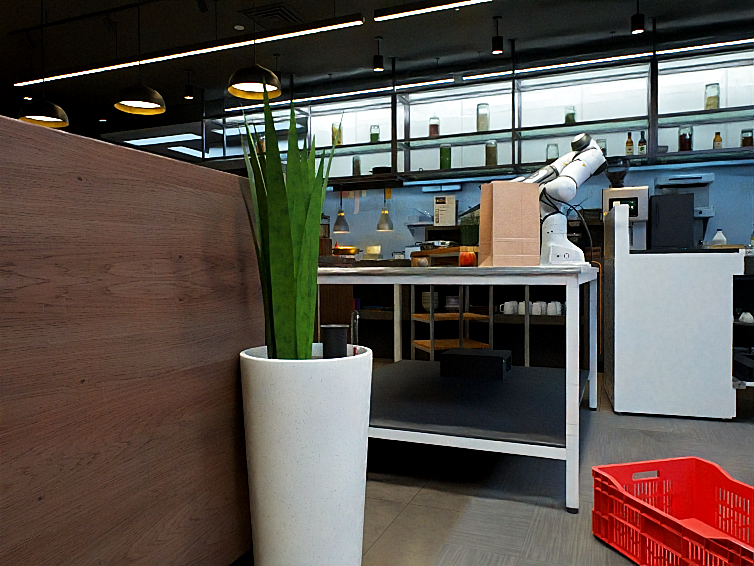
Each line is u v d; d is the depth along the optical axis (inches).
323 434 53.97
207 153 361.64
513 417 93.26
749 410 134.90
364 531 73.16
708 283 124.93
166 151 357.35
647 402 128.99
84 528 42.89
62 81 261.85
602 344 182.54
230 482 59.32
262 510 55.64
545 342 196.23
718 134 196.77
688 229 179.10
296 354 59.02
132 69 246.85
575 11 193.72
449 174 244.57
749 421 125.14
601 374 182.46
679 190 282.84
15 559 37.93
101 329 44.28
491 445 82.25
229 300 59.10
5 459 37.29
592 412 133.77
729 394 124.13
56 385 40.70
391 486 88.41
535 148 231.22
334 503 54.97
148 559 48.83
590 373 135.19
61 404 41.08
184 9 190.76
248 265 62.17
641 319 129.04
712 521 72.49
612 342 135.99
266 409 54.27
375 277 88.75
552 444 78.98
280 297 57.33
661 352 127.95
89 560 43.31
